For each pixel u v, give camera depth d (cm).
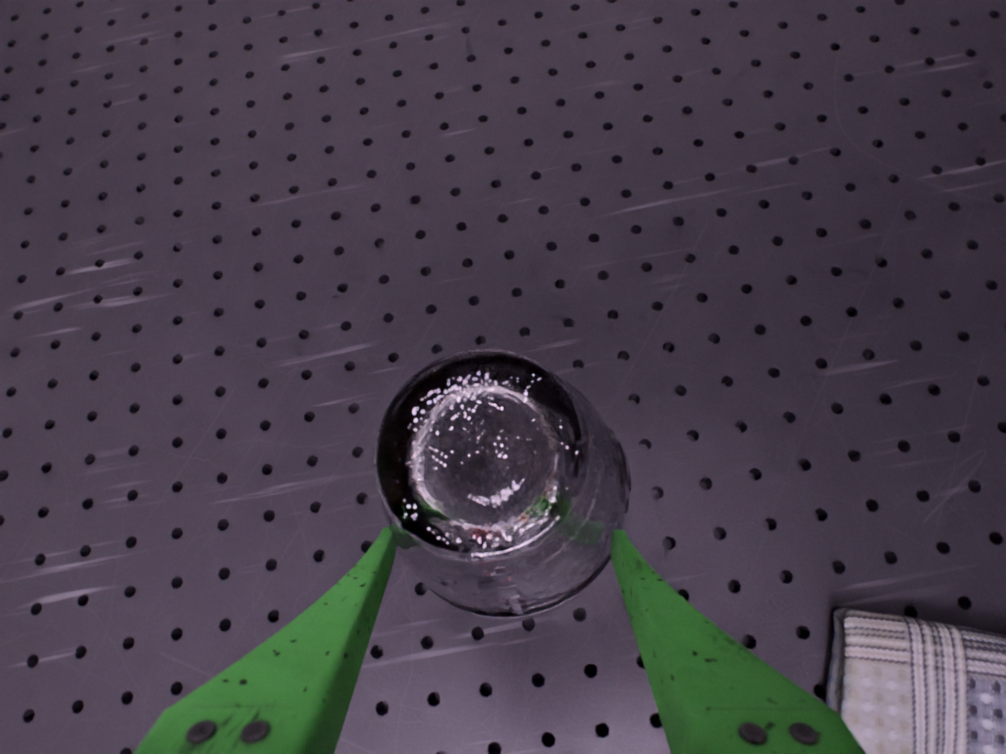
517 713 29.2
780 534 30.7
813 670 28.7
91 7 46.2
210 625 31.6
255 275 37.8
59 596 32.7
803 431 32.2
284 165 40.2
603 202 37.4
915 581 29.5
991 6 39.5
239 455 34.3
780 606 29.7
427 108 40.7
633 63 40.5
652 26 41.3
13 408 36.4
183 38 44.5
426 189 38.7
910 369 32.7
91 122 42.7
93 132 42.4
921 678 26.5
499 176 38.6
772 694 11.7
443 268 36.9
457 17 42.9
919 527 30.3
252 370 35.9
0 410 36.4
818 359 33.5
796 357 33.4
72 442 35.4
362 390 34.9
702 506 31.4
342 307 36.6
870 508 31.5
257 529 32.9
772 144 37.7
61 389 36.5
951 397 32.1
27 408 36.3
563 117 39.6
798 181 36.7
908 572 29.7
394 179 39.2
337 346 35.9
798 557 30.3
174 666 31.1
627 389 33.6
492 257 36.9
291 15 44.3
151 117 42.4
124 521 33.7
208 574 32.4
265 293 37.4
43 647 32.0
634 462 32.4
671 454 32.4
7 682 31.6
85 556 33.5
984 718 26.0
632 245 36.3
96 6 46.2
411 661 30.3
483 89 40.8
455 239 37.4
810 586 29.8
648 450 32.5
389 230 38.0
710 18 41.1
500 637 30.3
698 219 36.5
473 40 42.2
